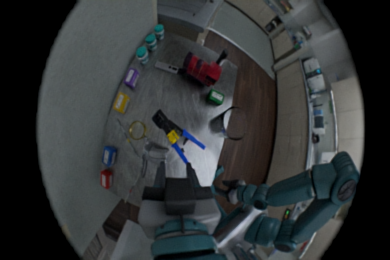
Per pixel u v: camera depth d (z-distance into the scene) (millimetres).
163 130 347
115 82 281
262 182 1604
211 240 56
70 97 83
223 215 629
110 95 275
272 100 1812
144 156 246
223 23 1573
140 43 329
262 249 786
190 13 365
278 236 168
